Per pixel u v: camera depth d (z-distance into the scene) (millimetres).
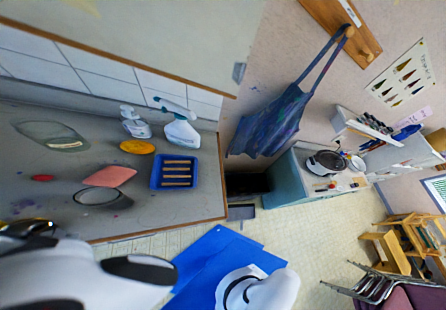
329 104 731
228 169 1264
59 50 333
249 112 661
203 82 243
